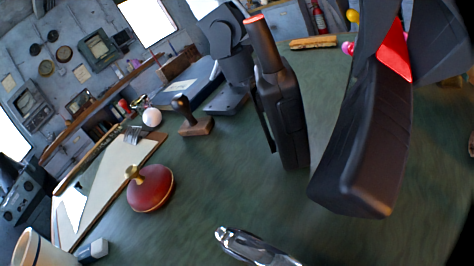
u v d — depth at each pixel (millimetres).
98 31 1625
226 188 172
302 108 99
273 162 166
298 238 98
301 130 109
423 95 82
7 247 637
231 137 230
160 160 272
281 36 1837
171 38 2479
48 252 119
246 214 138
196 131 264
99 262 154
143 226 179
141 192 190
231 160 199
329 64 234
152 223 178
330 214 96
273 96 99
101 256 159
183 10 2580
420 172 55
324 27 1624
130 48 2084
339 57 233
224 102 291
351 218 83
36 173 1094
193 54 2606
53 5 1253
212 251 123
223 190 171
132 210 210
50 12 1289
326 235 86
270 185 148
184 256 129
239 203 150
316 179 74
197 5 235
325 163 74
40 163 1095
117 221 205
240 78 298
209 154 226
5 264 472
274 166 162
